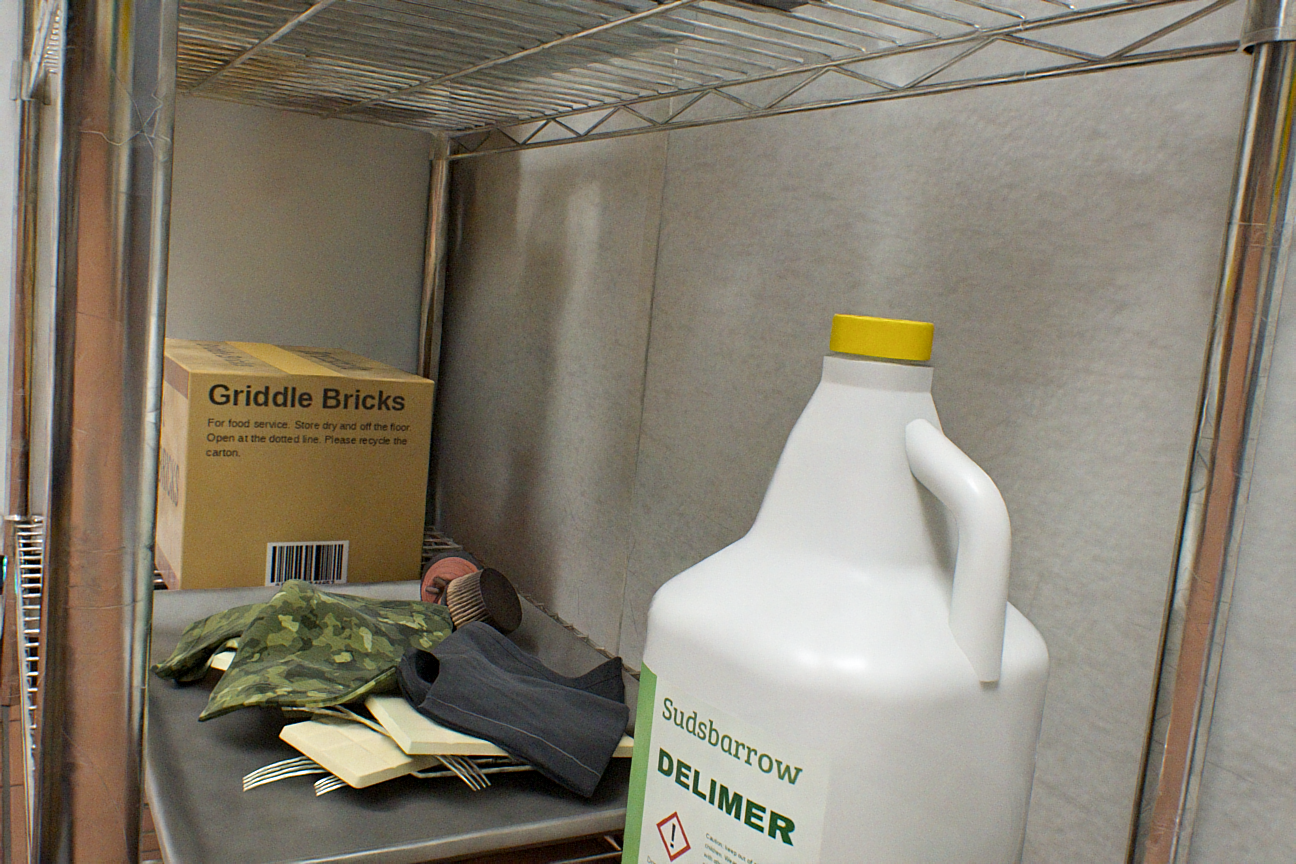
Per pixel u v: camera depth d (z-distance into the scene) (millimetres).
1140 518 569
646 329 999
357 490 1028
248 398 969
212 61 998
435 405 1405
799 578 482
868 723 439
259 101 1284
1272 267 470
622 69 1057
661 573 974
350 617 797
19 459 1193
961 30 683
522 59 1262
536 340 1211
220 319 1300
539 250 1210
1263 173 467
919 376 498
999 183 655
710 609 493
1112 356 586
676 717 499
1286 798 502
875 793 443
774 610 475
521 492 1236
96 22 257
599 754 697
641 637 1002
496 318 1310
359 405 1017
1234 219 477
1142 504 568
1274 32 458
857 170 763
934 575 489
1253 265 471
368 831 621
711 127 922
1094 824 588
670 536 963
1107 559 585
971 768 468
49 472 274
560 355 1159
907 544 483
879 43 747
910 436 487
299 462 999
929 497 494
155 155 269
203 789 651
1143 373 569
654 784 512
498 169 1315
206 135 1264
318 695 699
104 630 277
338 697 686
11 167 1181
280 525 999
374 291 1379
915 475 485
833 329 508
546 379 1187
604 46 1090
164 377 1059
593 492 1088
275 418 983
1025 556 632
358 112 1251
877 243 744
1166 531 556
